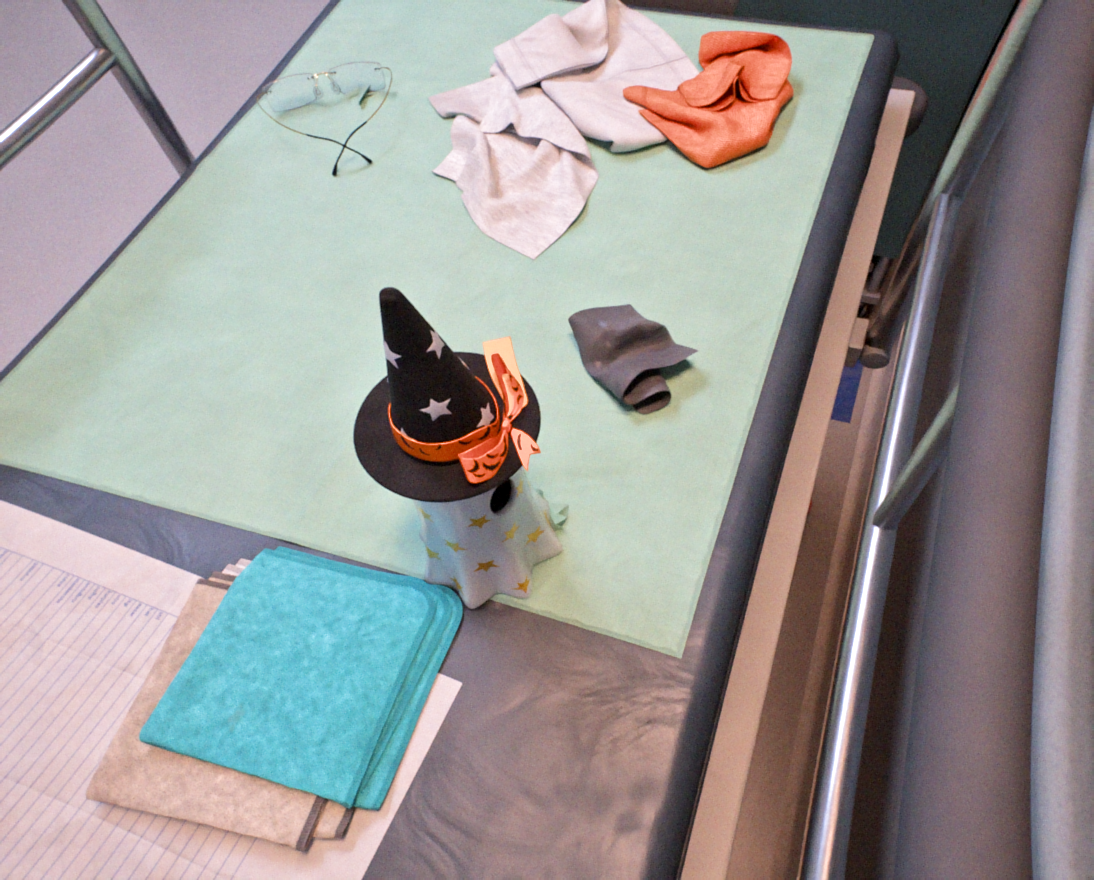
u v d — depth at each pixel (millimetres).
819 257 708
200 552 594
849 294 797
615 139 776
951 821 225
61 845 499
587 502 592
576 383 651
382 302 339
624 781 491
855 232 840
